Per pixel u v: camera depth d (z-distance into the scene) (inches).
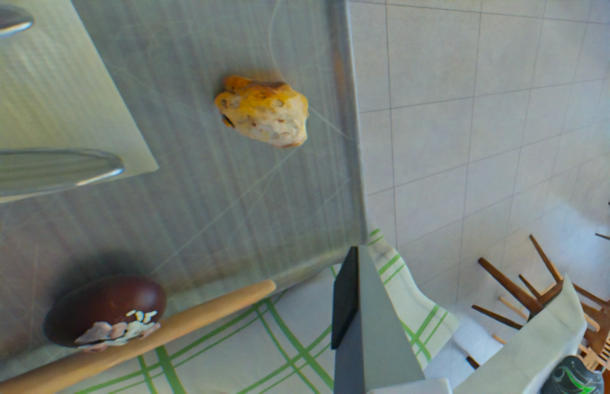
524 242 94.58
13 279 6.31
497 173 70.24
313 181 9.70
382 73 42.38
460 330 89.78
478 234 75.31
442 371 92.82
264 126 7.15
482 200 70.60
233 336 10.01
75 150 5.93
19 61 5.17
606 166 115.43
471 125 58.23
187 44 6.61
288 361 9.84
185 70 6.75
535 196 87.16
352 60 8.66
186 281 8.45
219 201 8.20
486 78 55.88
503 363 59.28
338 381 4.34
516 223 86.12
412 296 11.85
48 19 5.15
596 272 173.18
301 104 7.70
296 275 10.48
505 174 72.57
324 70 8.61
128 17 5.92
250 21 7.14
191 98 7.00
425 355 11.10
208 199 8.02
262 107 7.05
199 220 8.07
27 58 5.21
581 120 87.11
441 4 44.08
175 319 8.05
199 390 8.84
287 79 8.11
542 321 67.41
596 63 79.85
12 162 5.50
